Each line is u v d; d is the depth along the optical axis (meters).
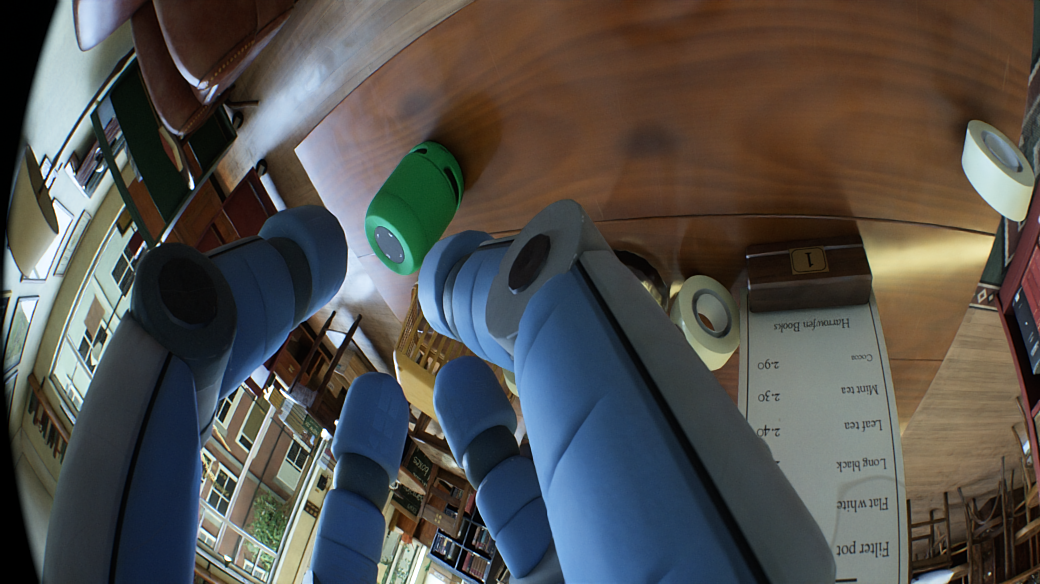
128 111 0.606
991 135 0.081
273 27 0.743
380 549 0.085
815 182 0.180
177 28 0.369
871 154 0.150
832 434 0.156
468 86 0.223
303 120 1.326
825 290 0.186
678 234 0.247
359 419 0.095
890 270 0.186
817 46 0.132
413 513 3.269
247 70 1.175
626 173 0.230
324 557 0.071
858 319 0.179
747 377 0.203
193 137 1.112
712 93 0.175
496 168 0.263
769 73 0.154
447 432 0.108
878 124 0.137
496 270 0.060
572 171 0.244
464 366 0.113
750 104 0.170
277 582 3.076
